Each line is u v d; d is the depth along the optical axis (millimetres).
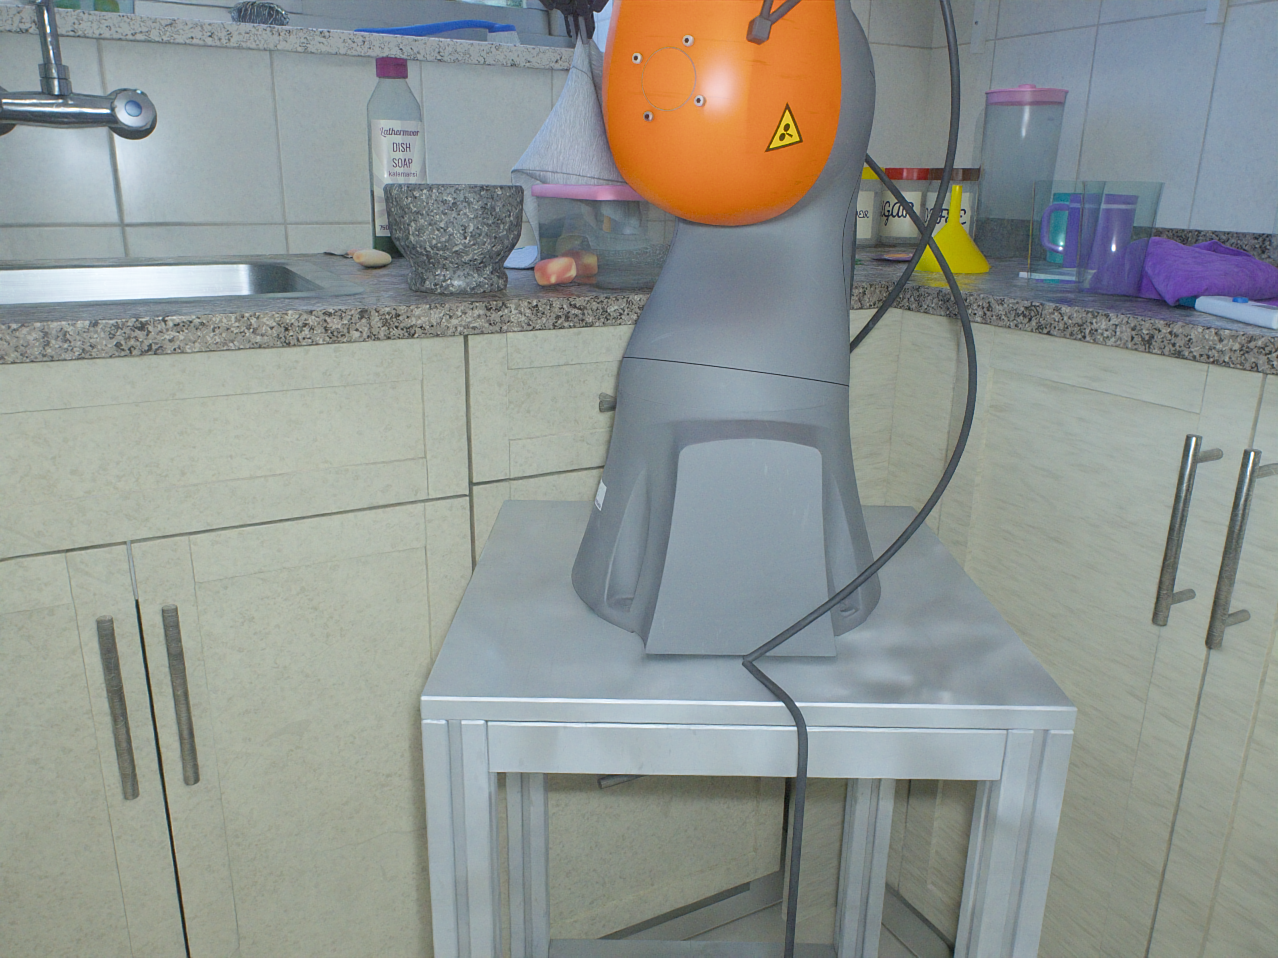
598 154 1120
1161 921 924
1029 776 616
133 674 847
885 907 1357
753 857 1276
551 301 912
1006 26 1625
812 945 1103
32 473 777
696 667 636
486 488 957
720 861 1260
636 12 567
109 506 803
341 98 1333
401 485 916
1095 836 990
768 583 630
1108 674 952
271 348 830
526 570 787
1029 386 994
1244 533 772
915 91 1781
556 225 1176
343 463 892
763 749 606
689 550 624
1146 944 943
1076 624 978
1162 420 870
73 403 771
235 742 914
